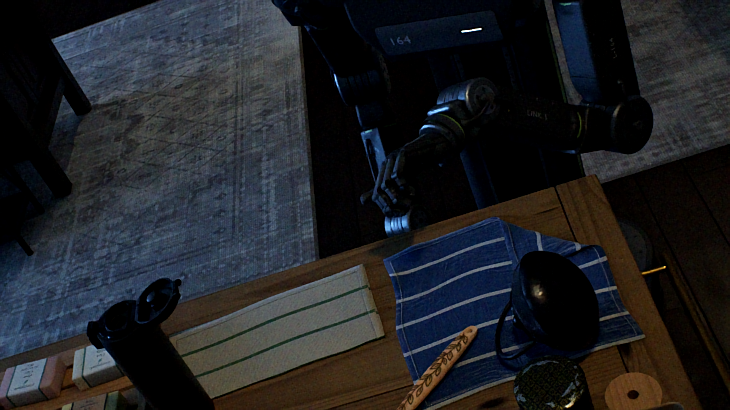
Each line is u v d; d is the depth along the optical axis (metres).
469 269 1.323
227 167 3.225
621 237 1.280
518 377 1.049
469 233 1.376
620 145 1.485
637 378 1.038
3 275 3.174
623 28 1.459
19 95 3.358
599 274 1.243
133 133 3.588
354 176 2.976
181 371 1.206
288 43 3.717
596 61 1.442
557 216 1.348
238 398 1.285
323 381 1.260
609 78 1.460
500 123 1.362
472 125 1.329
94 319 2.857
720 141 2.576
